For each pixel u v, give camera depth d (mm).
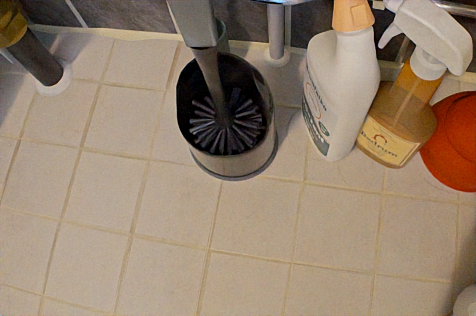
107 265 526
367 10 334
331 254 521
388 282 507
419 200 539
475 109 492
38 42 540
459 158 497
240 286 513
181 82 473
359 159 560
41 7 600
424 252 517
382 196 543
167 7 564
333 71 379
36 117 599
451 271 507
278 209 543
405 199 540
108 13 595
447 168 515
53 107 603
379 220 533
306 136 573
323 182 552
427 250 517
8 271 525
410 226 528
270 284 512
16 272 524
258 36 599
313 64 407
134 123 589
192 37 322
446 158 509
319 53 402
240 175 541
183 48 626
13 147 585
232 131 484
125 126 588
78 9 594
